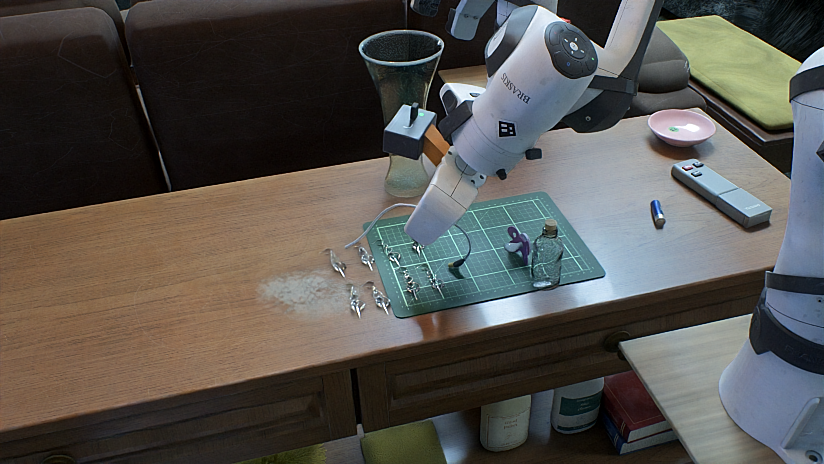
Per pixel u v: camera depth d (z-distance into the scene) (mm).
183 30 1323
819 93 628
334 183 1206
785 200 1129
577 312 948
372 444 1409
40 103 1345
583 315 954
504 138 809
